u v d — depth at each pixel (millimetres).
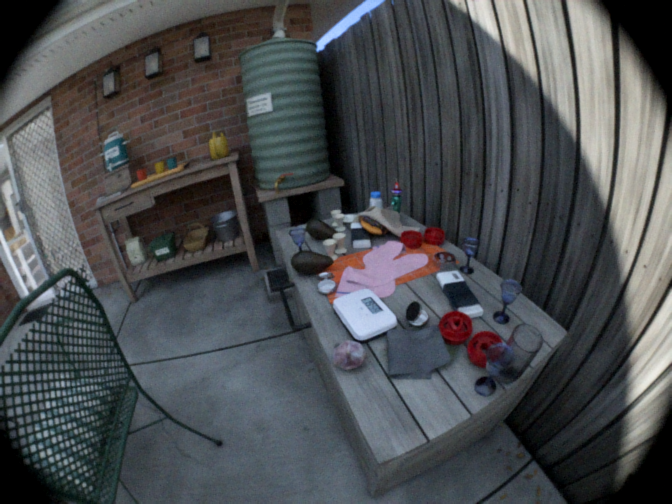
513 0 283
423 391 404
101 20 601
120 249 1899
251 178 2079
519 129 519
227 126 1820
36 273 2079
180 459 692
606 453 246
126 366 499
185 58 1407
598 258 373
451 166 863
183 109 1624
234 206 2135
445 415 352
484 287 621
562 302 508
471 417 344
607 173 295
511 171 616
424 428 340
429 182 1020
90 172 1490
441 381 414
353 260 808
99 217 1318
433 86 782
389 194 1381
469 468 598
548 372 552
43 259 1580
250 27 1449
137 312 1567
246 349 1263
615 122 229
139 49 1179
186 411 916
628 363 260
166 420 854
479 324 515
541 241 560
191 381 1072
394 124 1129
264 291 1693
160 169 1516
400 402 393
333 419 898
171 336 1354
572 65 264
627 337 275
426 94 837
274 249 1771
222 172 1551
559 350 514
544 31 271
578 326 446
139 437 736
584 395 389
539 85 389
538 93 401
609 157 276
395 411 379
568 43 235
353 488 628
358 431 375
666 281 176
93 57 948
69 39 557
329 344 533
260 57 1214
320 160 1638
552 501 325
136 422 805
